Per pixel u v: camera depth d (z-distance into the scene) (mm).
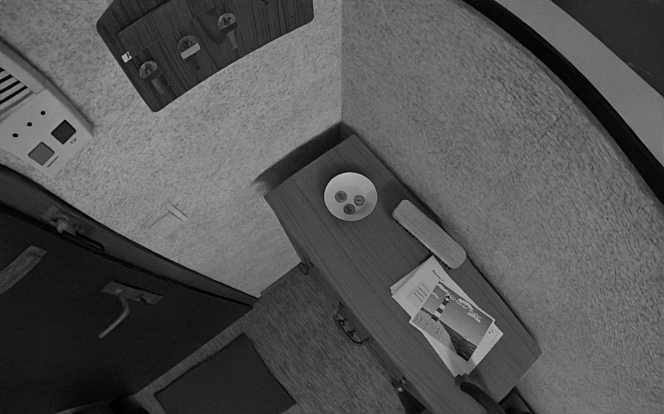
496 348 571
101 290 553
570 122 274
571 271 398
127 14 245
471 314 589
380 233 650
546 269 453
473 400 538
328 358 1532
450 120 452
